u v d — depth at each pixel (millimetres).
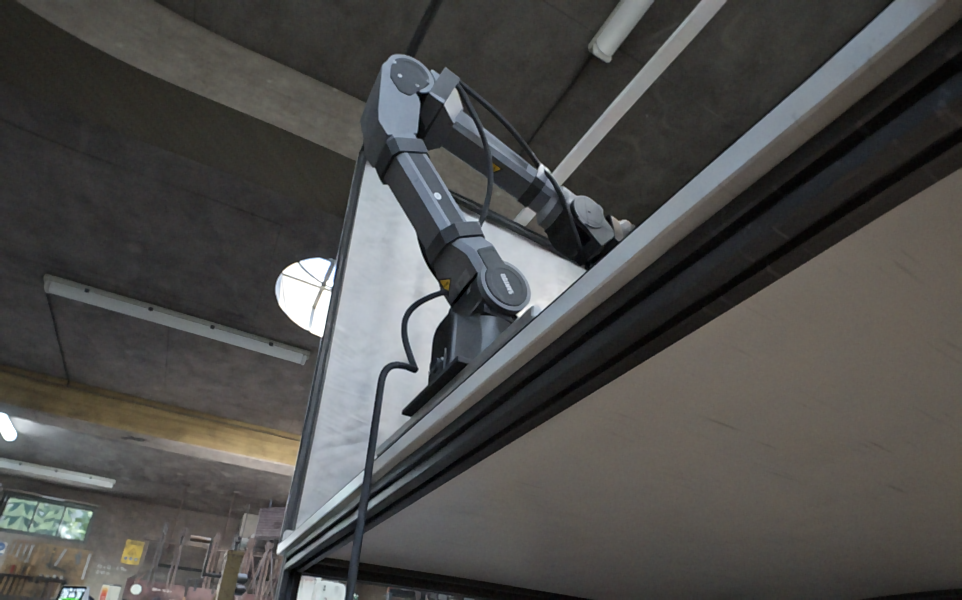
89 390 4402
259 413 4729
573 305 333
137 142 2373
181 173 2522
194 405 4651
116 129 1948
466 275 592
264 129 1938
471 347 546
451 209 607
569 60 1994
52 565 6482
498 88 2106
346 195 2189
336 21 1903
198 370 4128
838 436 468
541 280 1653
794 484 570
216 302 3382
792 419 445
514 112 2193
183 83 1807
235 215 2746
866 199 216
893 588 1015
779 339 351
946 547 755
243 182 2561
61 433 5325
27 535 6484
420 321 1359
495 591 1143
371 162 640
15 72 1807
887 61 198
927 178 203
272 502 6985
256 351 3856
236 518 7689
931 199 248
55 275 3200
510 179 713
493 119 2224
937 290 301
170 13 1890
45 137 2372
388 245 1399
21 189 2636
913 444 474
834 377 387
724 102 2097
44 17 1662
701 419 453
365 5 1852
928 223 260
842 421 444
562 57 1986
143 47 1785
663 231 278
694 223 271
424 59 2018
